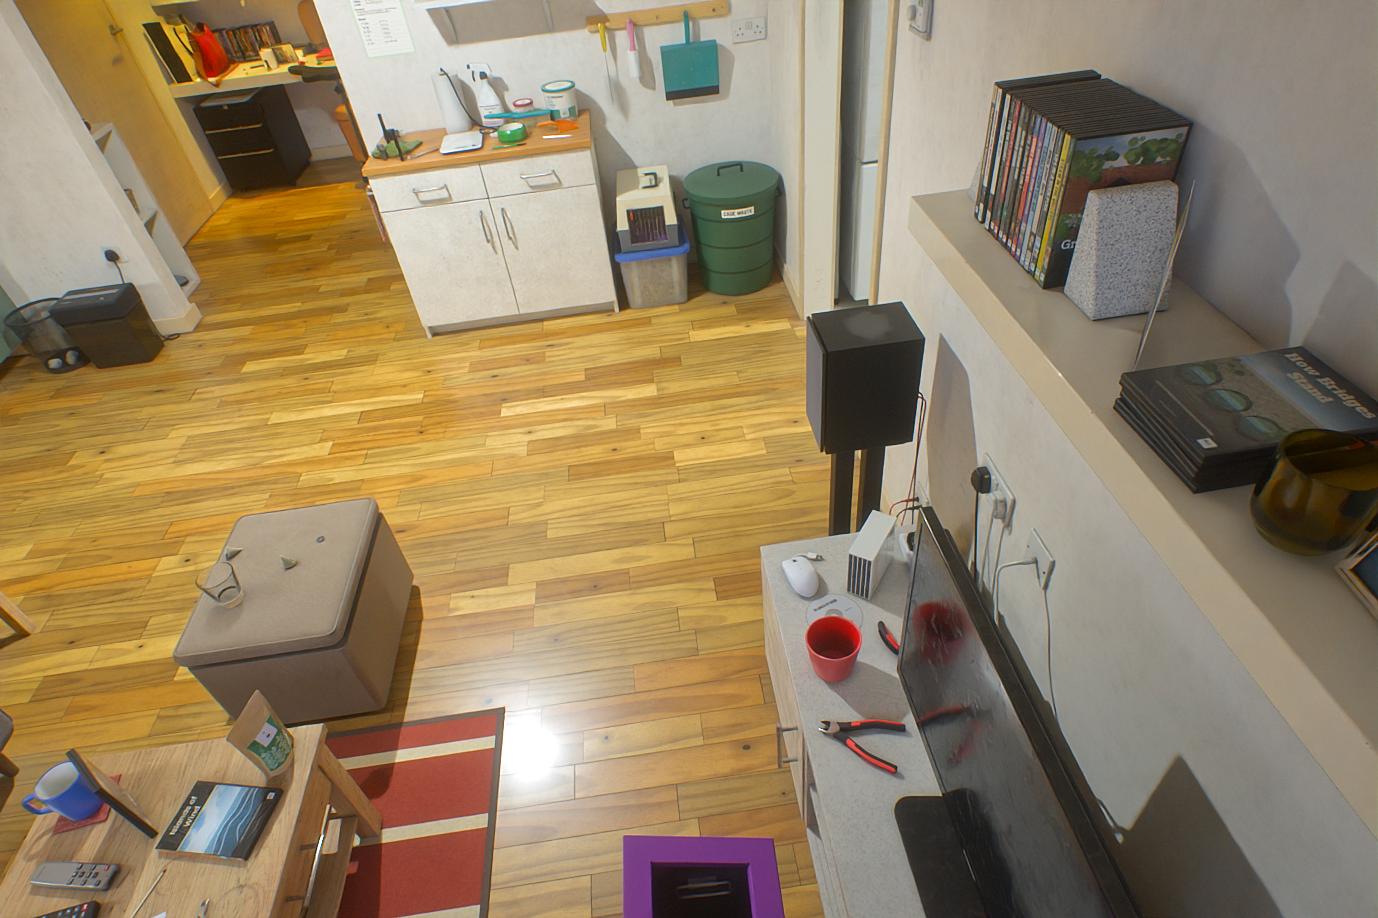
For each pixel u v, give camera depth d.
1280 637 0.590
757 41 3.389
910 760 1.401
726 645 2.223
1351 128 0.725
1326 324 0.782
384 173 3.146
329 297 4.114
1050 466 1.399
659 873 1.193
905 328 1.740
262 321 3.979
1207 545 0.661
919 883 1.235
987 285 1.016
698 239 3.624
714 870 1.187
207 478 3.031
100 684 2.322
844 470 2.019
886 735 1.441
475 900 1.759
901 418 1.846
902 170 1.947
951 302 1.751
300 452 3.103
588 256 3.490
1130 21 1.012
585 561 2.517
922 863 1.257
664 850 1.121
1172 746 1.149
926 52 1.691
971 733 1.105
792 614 1.668
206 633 1.911
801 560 1.742
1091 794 1.422
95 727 2.209
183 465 3.109
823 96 2.882
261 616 1.942
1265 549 0.652
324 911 1.657
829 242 3.269
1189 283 0.972
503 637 2.316
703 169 3.614
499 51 3.303
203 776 1.595
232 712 2.048
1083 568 1.334
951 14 1.540
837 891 1.440
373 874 1.824
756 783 1.910
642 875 1.089
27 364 3.865
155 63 4.809
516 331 3.667
